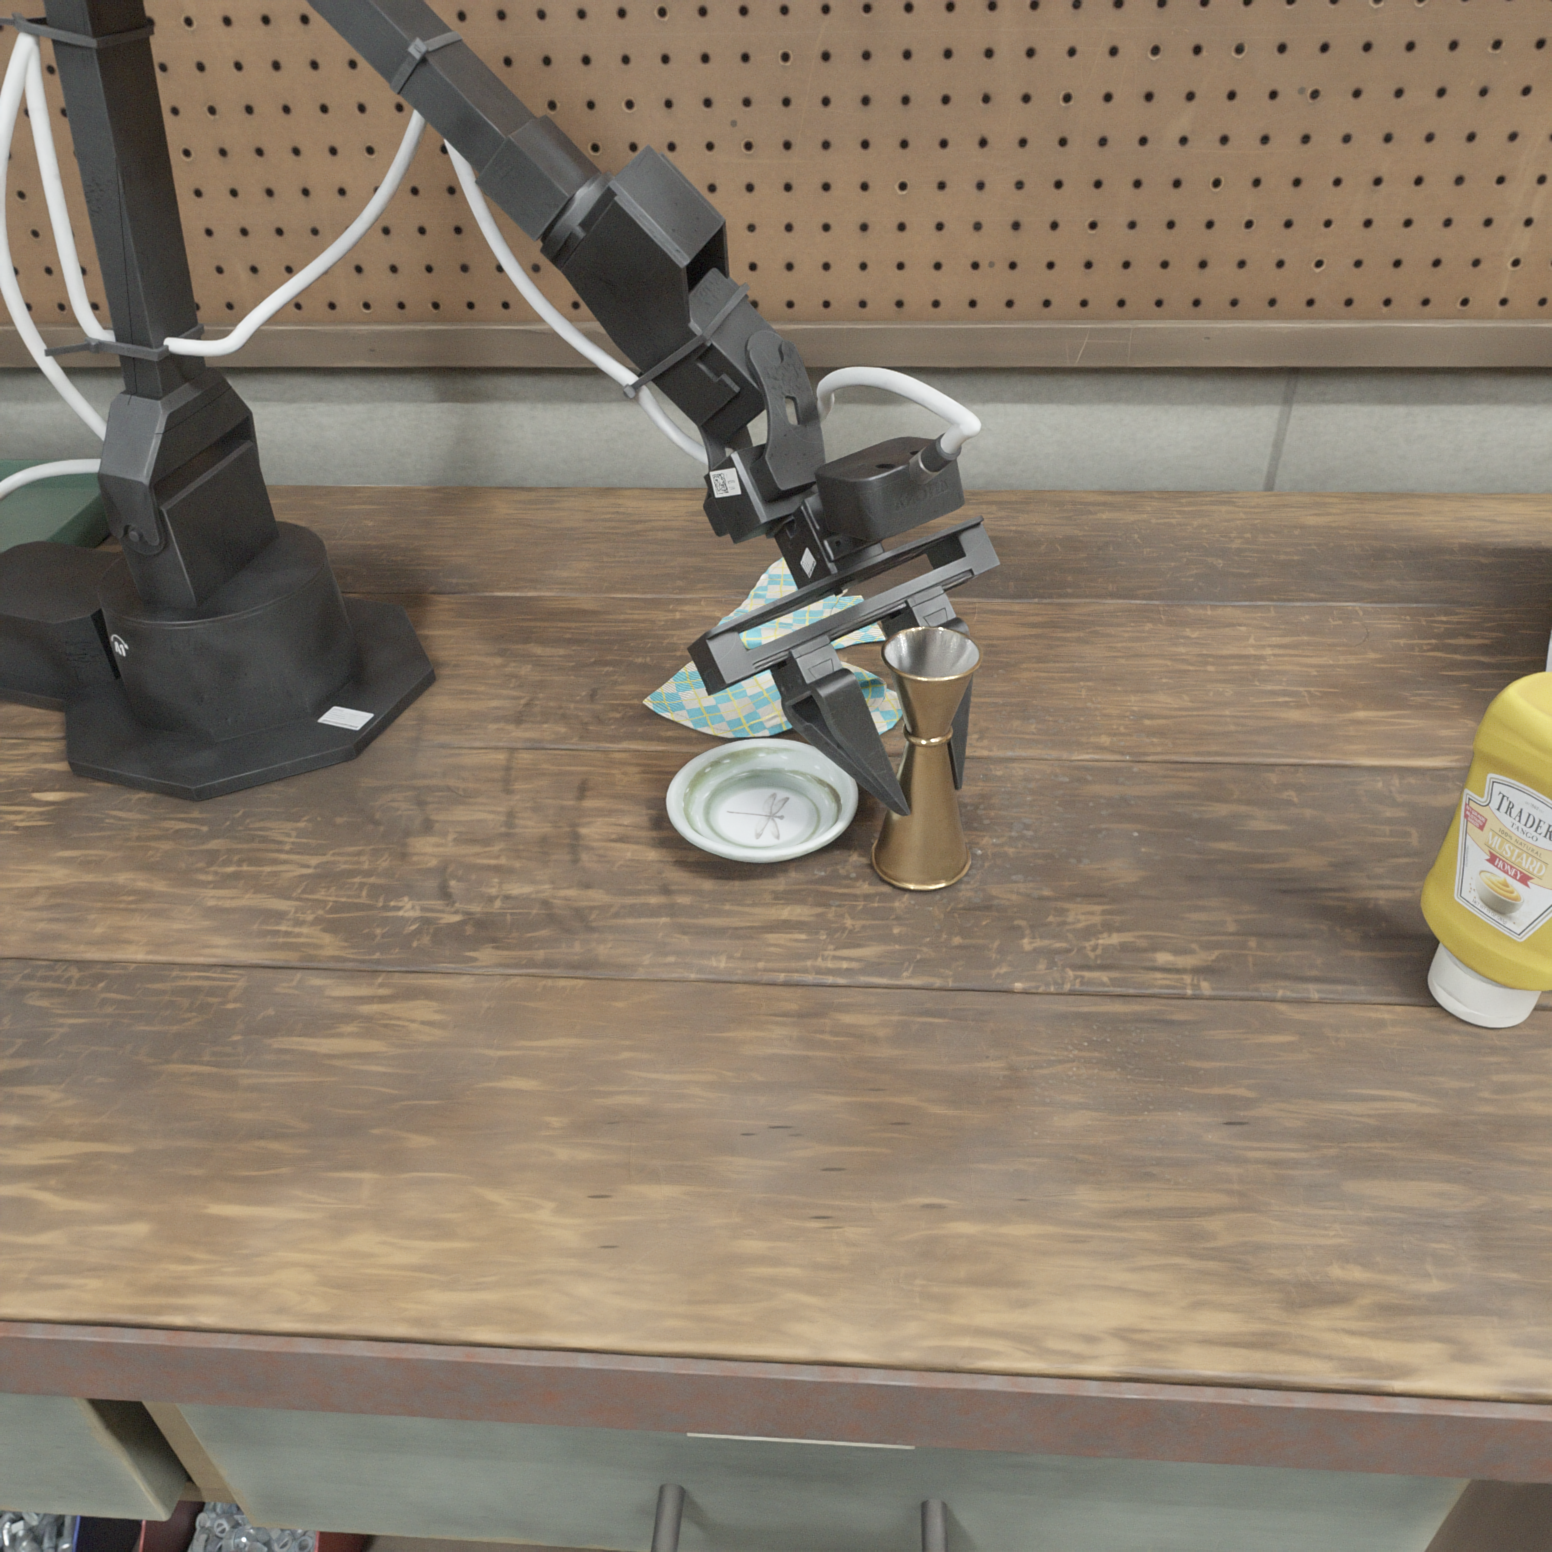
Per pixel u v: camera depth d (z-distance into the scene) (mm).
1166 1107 513
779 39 798
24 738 746
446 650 808
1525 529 905
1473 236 839
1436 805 662
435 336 917
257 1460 550
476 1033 553
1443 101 793
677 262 535
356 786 697
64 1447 555
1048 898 613
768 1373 432
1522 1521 551
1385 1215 471
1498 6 761
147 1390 467
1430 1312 441
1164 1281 453
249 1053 547
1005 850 642
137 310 614
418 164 857
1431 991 555
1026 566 879
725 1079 529
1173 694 748
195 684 693
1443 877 530
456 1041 549
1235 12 772
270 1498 573
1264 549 890
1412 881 616
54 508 977
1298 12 770
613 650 803
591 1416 456
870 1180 489
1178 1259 459
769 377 570
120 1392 469
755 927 602
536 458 996
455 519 960
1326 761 694
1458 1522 555
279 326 922
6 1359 460
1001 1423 439
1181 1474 501
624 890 625
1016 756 706
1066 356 894
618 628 824
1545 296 858
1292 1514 515
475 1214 481
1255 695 745
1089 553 892
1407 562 870
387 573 894
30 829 674
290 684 715
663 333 568
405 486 1009
